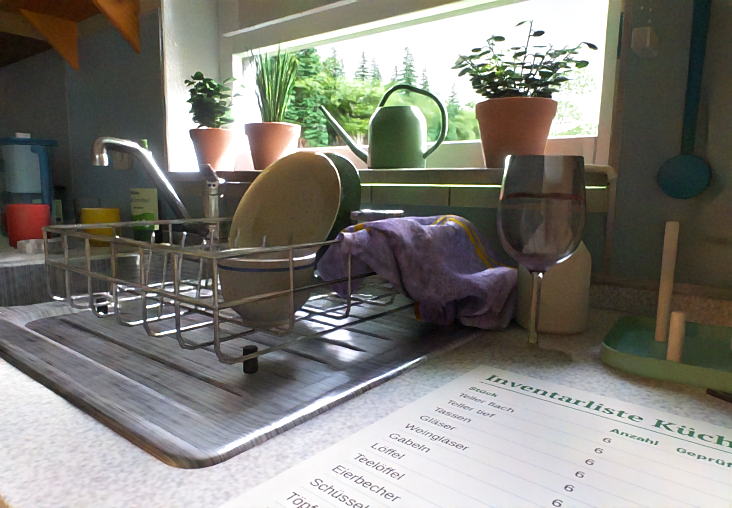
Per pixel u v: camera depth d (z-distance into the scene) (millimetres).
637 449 294
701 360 437
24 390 365
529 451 290
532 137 701
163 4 1191
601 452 290
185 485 254
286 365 434
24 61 1716
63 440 296
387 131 851
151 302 654
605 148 771
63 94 1555
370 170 820
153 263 1059
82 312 599
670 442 303
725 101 548
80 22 1442
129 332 523
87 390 358
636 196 610
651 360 399
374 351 474
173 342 492
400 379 396
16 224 1088
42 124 1677
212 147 1140
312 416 329
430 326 561
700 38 535
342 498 244
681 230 585
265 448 290
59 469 266
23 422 317
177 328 390
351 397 360
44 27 1392
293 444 295
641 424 325
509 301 556
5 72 1833
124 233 1374
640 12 588
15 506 235
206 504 239
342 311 610
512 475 266
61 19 1423
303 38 1131
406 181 778
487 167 743
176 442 288
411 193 811
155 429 303
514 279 529
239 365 433
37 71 1658
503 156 714
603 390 380
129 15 1227
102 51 1374
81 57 1453
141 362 437
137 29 1245
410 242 505
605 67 760
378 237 474
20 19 1432
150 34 1221
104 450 285
